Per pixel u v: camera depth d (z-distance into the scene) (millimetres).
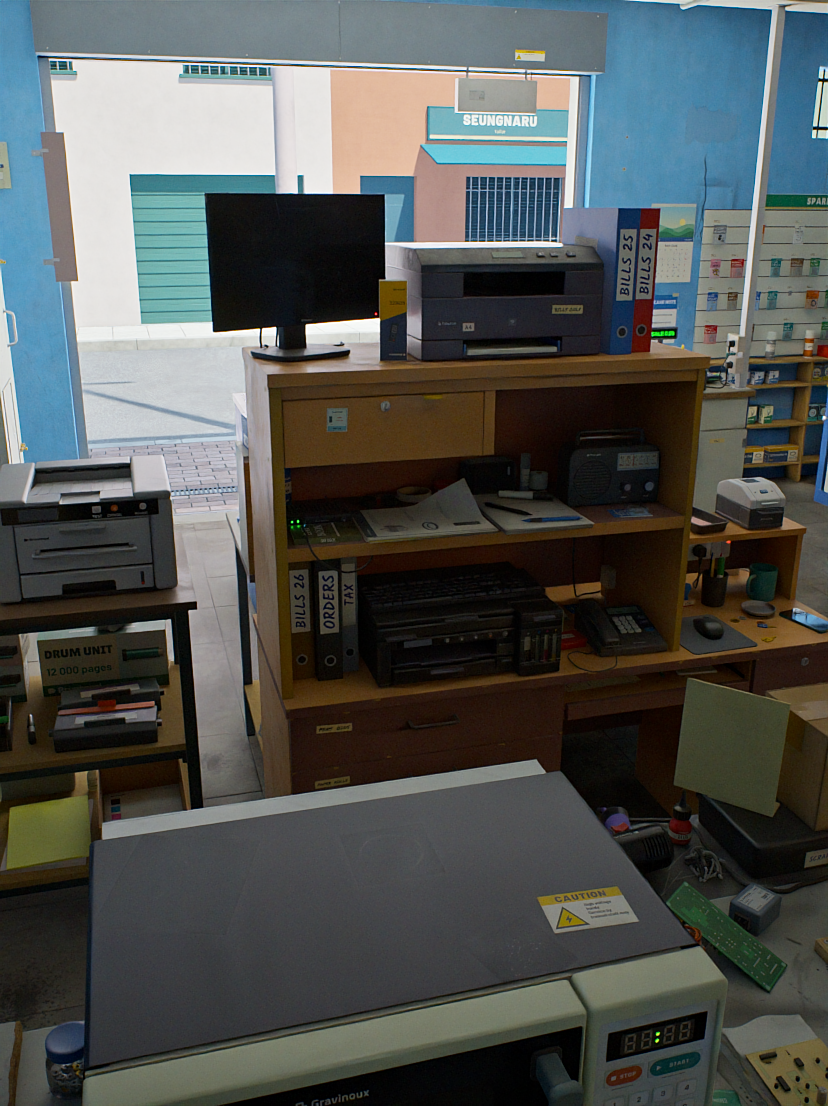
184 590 2498
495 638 2397
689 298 6359
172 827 1057
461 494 2439
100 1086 729
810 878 1445
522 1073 804
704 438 4882
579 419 2736
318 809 1064
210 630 4440
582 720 3164
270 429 2106
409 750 2397
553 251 2251
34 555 2367
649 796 3201
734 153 6138
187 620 2467
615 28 5715
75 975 2450
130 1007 800
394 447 2193
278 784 2605
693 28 5832
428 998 811
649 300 2333
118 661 2826
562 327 2266
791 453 6775
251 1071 743
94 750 2536
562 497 2521
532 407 2688
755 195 4614
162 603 2416
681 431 2424
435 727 2396
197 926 890
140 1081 734
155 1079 735
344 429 2150
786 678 2636
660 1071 845
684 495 2437
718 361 6439
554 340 2298
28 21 4947
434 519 2376
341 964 846
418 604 2384
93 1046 762
